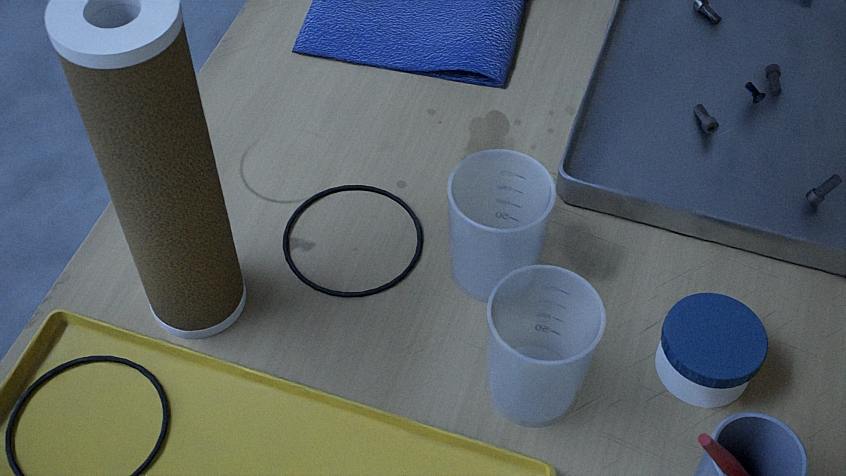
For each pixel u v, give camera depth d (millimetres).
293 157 765
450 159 765
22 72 2072
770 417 559
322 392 628
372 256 710
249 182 750
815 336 673
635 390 648
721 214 731
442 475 610
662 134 778
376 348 666
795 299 691
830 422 636
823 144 773
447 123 787
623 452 622
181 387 644
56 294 690
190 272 612
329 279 699
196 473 609
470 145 774
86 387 644
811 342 671
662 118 788
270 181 751
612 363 660
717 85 810
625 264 708
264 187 748
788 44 839
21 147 1949
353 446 621
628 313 683
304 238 720
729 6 868
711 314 637
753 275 703
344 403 626
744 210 733
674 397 645
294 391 637
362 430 627
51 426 627
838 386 651
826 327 678
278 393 641
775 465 578
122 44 474
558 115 793
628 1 869
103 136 519
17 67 2081
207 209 585
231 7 2196
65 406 636
